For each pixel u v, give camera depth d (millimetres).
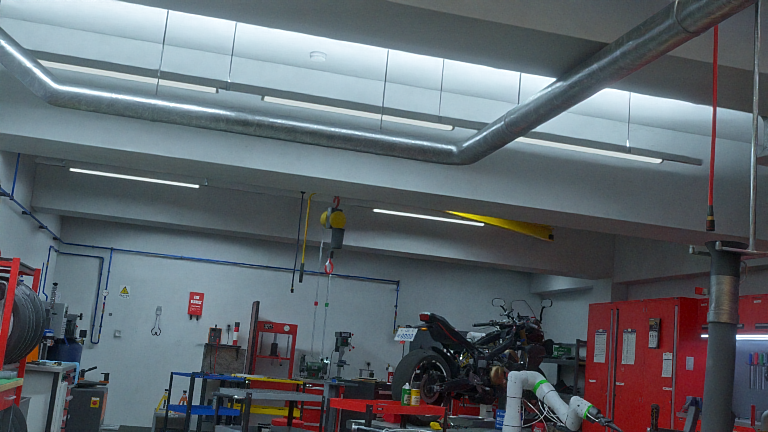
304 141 4173
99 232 10894
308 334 11352
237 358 11081
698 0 2338
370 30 3062
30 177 8288
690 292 8697
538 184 6132
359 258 11664
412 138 4281
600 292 10107
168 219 8778
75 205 8577
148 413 10730
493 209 6316
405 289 11759
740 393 7704
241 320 11167
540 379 5782
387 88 5958
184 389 10875
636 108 6027
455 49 3169
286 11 2962
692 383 7923
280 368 11201
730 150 6561
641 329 8606
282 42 5384
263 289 11292
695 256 8367
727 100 3446
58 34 5470
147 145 5507
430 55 3256
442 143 4314
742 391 7681
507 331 7834
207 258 11174
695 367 7954
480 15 2871
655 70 3190
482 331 11941
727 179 6518
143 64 5574
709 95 3408
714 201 6463
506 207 6189
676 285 8958
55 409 7103
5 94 5341
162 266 11023
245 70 5732
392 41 3149
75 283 10739
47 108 5390
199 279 11112
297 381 9033
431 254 9406
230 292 11184
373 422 6889
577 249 9838
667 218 6346
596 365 9412
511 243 9652
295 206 9115
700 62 3070
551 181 6160
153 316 10909
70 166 7927
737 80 3213
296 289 11397
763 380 7430
